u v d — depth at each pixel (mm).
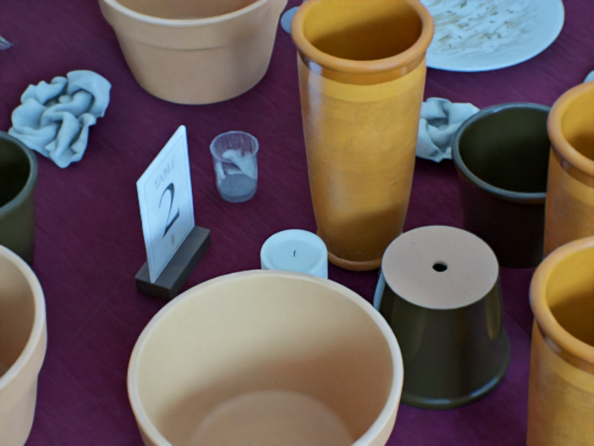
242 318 1345
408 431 1368
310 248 1458
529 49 1784
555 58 1802
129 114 1741
